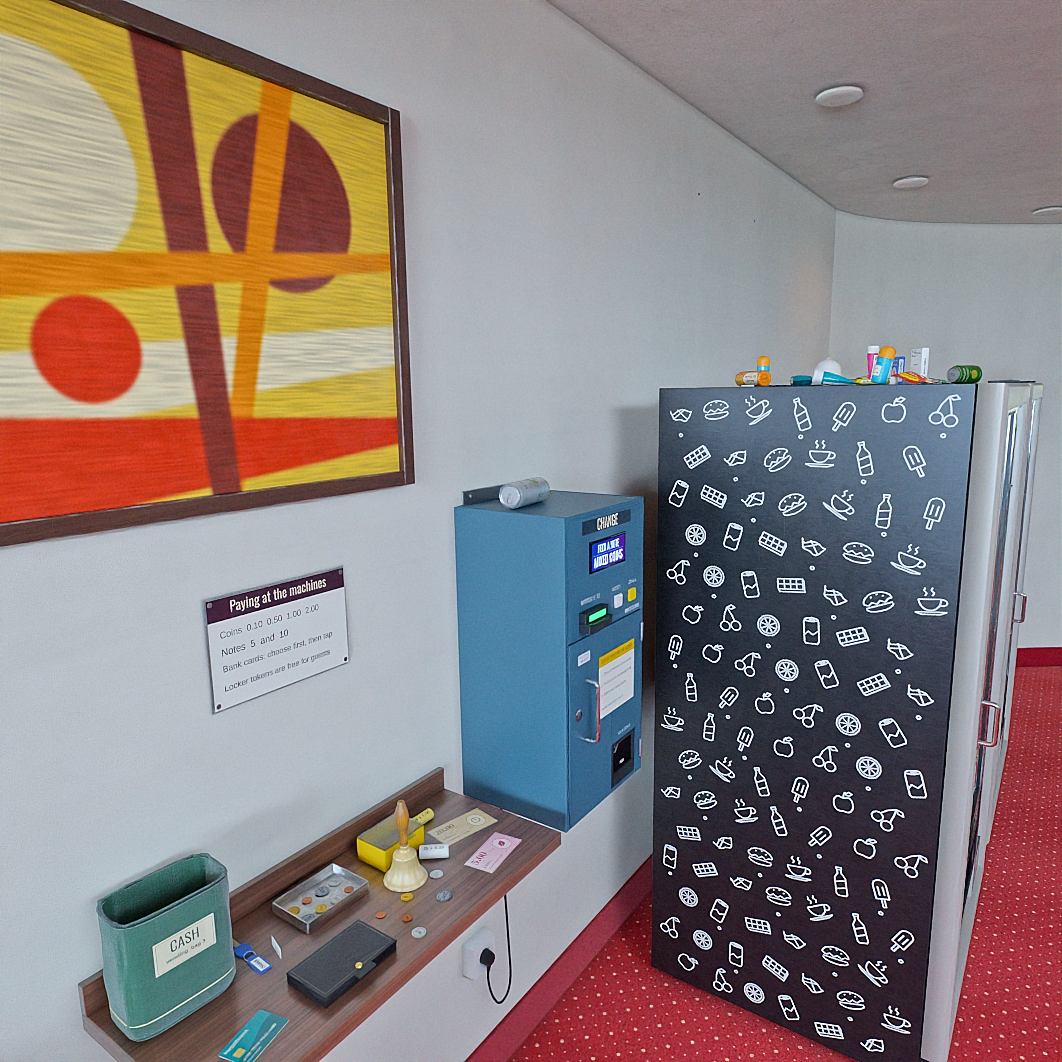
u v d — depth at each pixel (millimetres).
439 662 1747
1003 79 2373
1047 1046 2136
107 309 1072
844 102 2481
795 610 1969
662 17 1946
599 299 2181
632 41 2078
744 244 3054
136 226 1095
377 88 1451
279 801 1410
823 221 3917
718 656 2113
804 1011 2124
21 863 1057
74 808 1109
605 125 2125
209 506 1209
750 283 3147
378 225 1465
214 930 1147
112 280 1074
